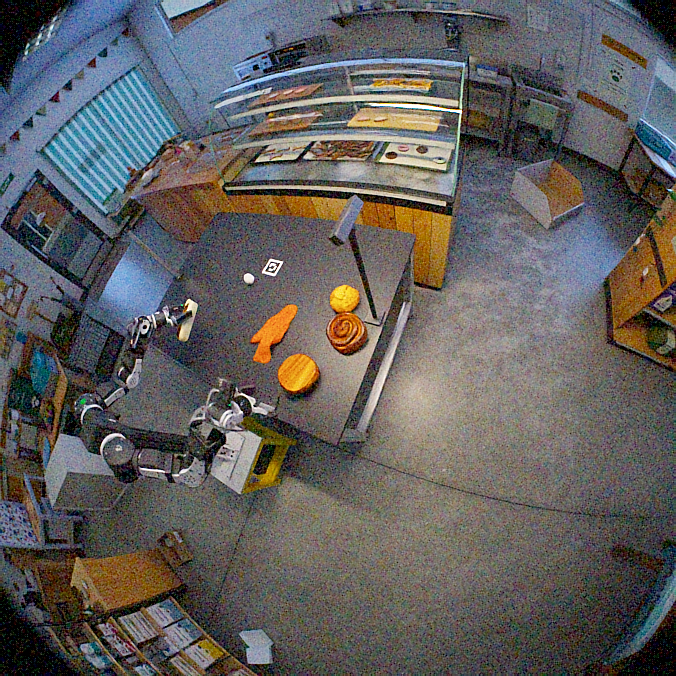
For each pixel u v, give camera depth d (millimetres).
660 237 757
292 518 1433
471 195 2066
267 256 1215
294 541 1370
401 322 1541
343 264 1104
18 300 1766
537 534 1072
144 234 3071
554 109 1351
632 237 1568
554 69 1237
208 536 1450
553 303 1578
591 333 1430
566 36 761
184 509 1556
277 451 1470
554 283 1626
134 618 653
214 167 1484
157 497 1624
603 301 1476
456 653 795
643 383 1170
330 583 1219
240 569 1324
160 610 882
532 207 1813
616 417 1176
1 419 1435
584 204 1811
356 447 1537
